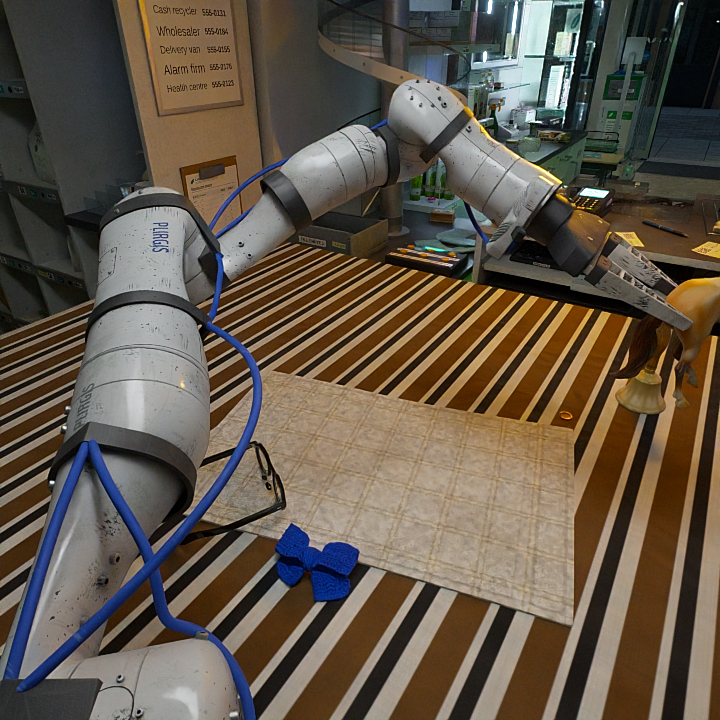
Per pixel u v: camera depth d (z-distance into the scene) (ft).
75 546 0.891
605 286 1.691
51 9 5.129
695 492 2.486
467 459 2.681
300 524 2.330
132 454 1.010
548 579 2.080
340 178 1.802
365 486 2.526
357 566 2.155
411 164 2.006
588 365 3.464
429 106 1.818
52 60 5.257
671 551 2.202
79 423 1.050
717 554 2.186
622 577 2.098
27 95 5.221
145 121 4.570
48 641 0.787
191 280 1.678
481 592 2.034
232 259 1.790
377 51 5.446
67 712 0.684
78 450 0.952
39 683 0.697
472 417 2.979
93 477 0.959
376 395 3.175
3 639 1.905
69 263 6.798
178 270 1.424
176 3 4.489
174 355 1.200
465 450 2.740
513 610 1.981
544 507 2.400
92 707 0.697
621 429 2.893
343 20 5.651
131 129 6.161
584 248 1.674
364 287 4.604
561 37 11.124
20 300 7.763
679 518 2.352
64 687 0.701
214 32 4.886
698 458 2.687
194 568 2.155
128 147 6.189
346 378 3.361
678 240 4.334
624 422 2.945
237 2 5.049
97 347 1.196
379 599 2.026
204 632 0.844
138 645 1.881
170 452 1.046
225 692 0.754
